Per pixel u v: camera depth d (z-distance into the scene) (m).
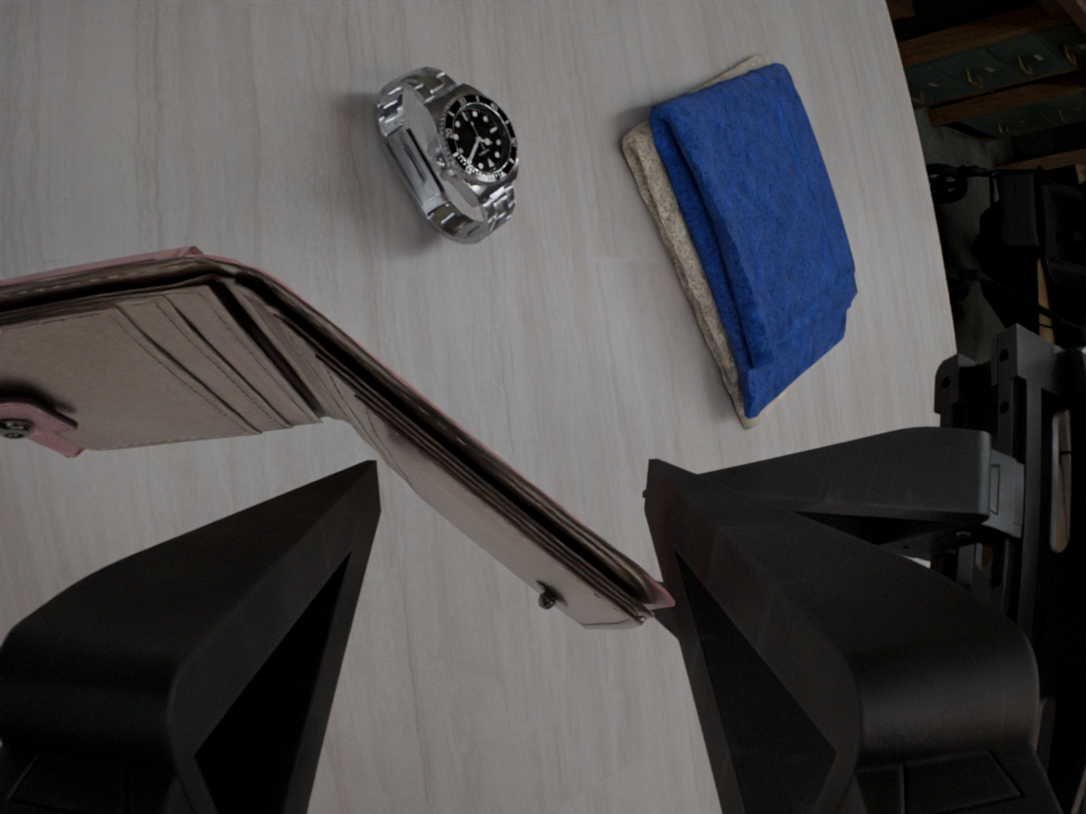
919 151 0.842
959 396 0.231
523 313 0.443
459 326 0.415
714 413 0.543
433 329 0.405
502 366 0.431
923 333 0.789
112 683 0.069
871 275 0.719
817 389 0.634
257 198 0.348
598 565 0.123
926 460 0.184
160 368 0.152
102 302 0.125
